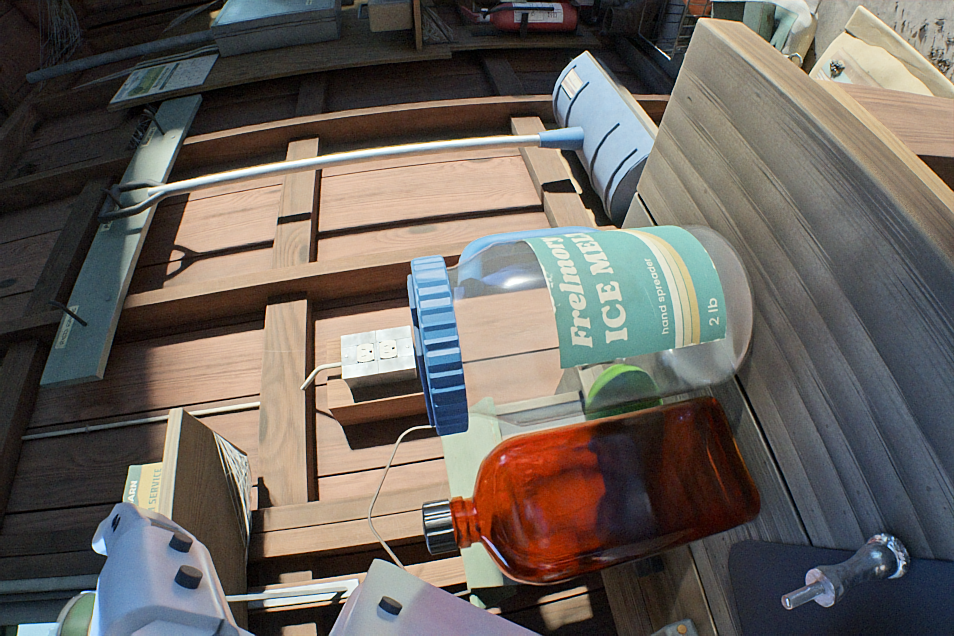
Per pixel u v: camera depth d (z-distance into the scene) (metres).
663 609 0.403
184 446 0.478
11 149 1.187
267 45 1.378
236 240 1.020
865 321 0.168
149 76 1.293
